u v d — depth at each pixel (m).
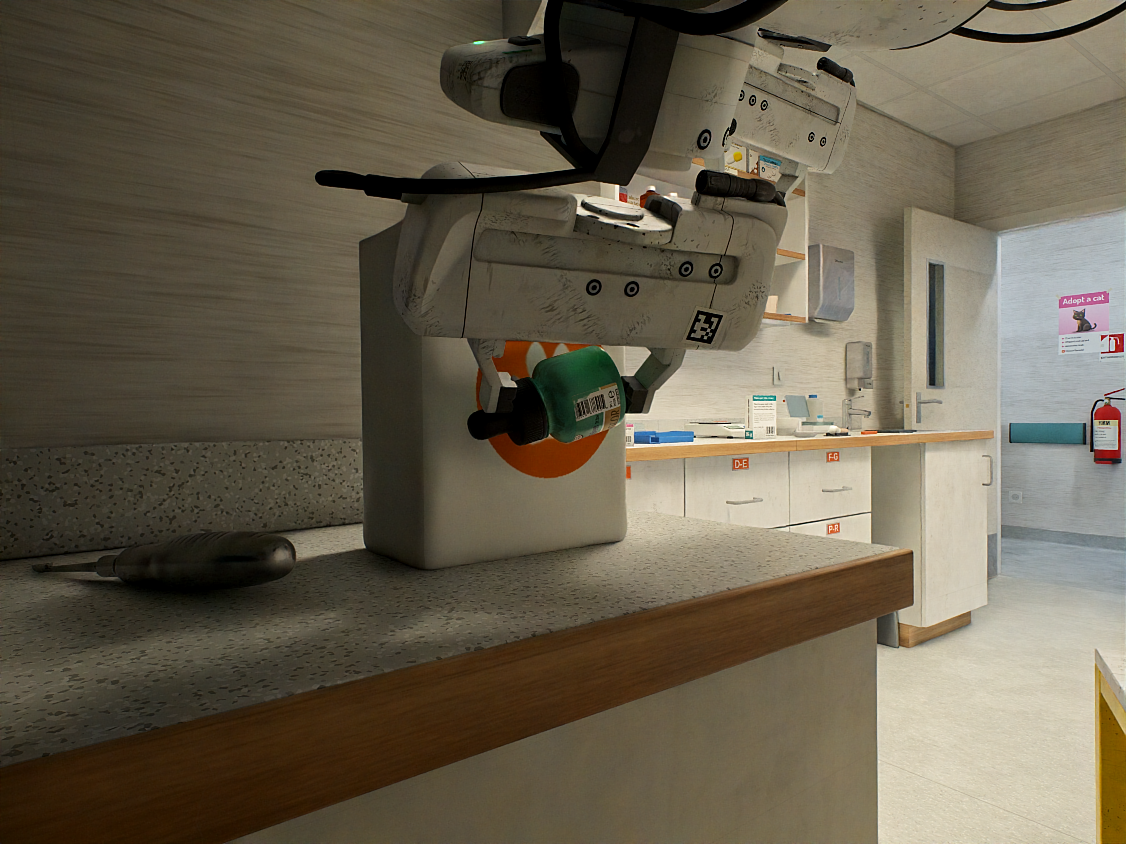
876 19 0.226
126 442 0.497
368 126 0.601
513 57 0.271
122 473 0.482
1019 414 5.417
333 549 0.469
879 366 3.867
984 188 4.244
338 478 0.571
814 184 3.486
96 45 0.485
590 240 0.339
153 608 0.327
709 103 0.295
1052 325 5.236
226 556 0.337
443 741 0.247
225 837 0.205
